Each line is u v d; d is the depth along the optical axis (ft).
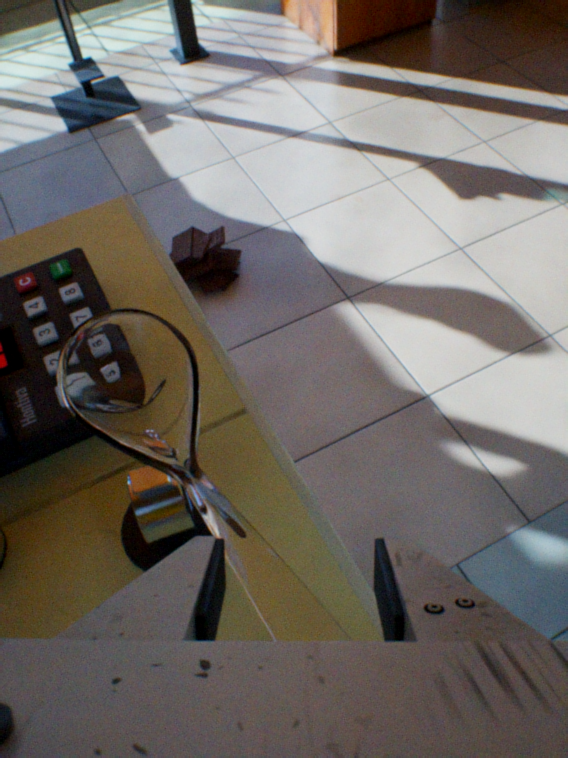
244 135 7.773
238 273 6.404
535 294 5.993
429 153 7.336
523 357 5.582
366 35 8.632
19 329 1.644
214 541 0.487
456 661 0.250
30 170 7.653
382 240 6.547
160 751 0.207
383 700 0.229
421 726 0.217
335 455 5.142
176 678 0.242
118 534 1.413
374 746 0.208
